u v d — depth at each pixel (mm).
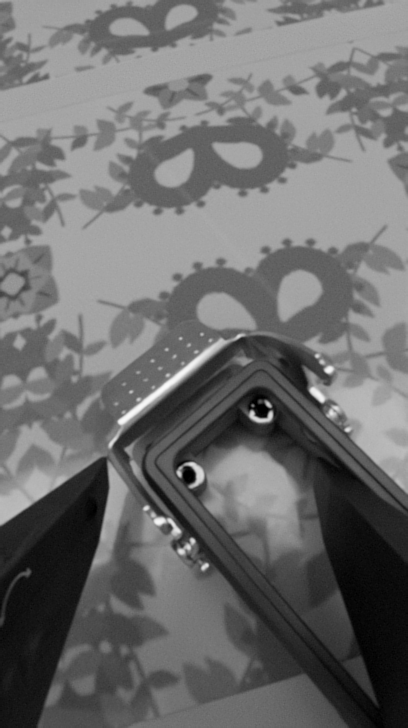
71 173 189
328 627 122
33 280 169
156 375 128
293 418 116
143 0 233
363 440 140
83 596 128
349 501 97
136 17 227
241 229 173
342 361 151
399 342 152
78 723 116
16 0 240
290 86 202
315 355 103
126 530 134
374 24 216
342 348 152
